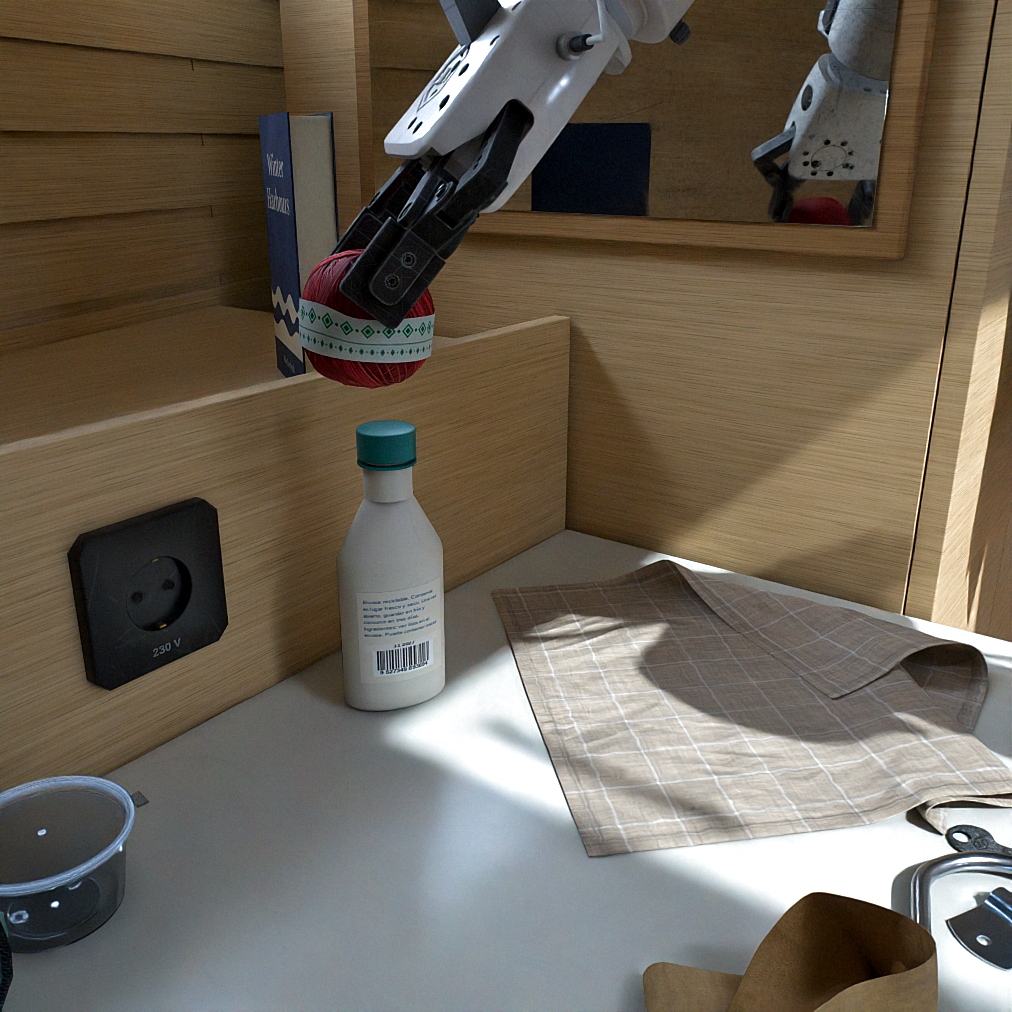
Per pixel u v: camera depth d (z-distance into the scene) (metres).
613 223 0.751
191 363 0.779
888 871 0.456
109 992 0.391
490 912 0.432
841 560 0.730
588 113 0.737
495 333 0.734
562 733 0.561
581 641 0.663
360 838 0.478
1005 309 0.690
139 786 0.516
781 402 0.724
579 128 0.745
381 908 0.434
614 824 0.486
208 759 0.539
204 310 1.026
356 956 0.409
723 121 0.680
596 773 0.525
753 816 0.492
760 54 0.654
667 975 0.380
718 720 0.573
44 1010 0.383
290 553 0.606
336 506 0.630
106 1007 0.384
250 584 0.585
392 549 0.553
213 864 0.461
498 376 0.741
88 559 0.485
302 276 0.642
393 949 0.412
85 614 0.491
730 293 0.724
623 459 0.817
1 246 0.806
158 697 0.547
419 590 0.566
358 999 0.388
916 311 0.652
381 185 0.872
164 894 0.442
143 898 0.440
